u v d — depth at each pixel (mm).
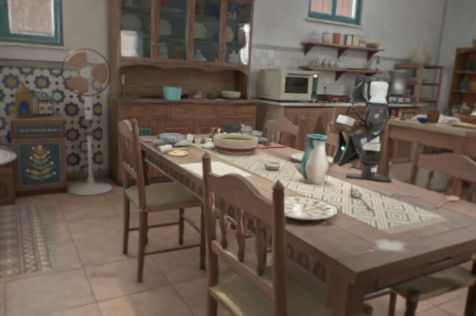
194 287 2227
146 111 3936
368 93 1669
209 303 1423
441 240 1160
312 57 5447
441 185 3724
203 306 2051
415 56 6090
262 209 1061
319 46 5475
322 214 1296
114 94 4026
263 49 5034
